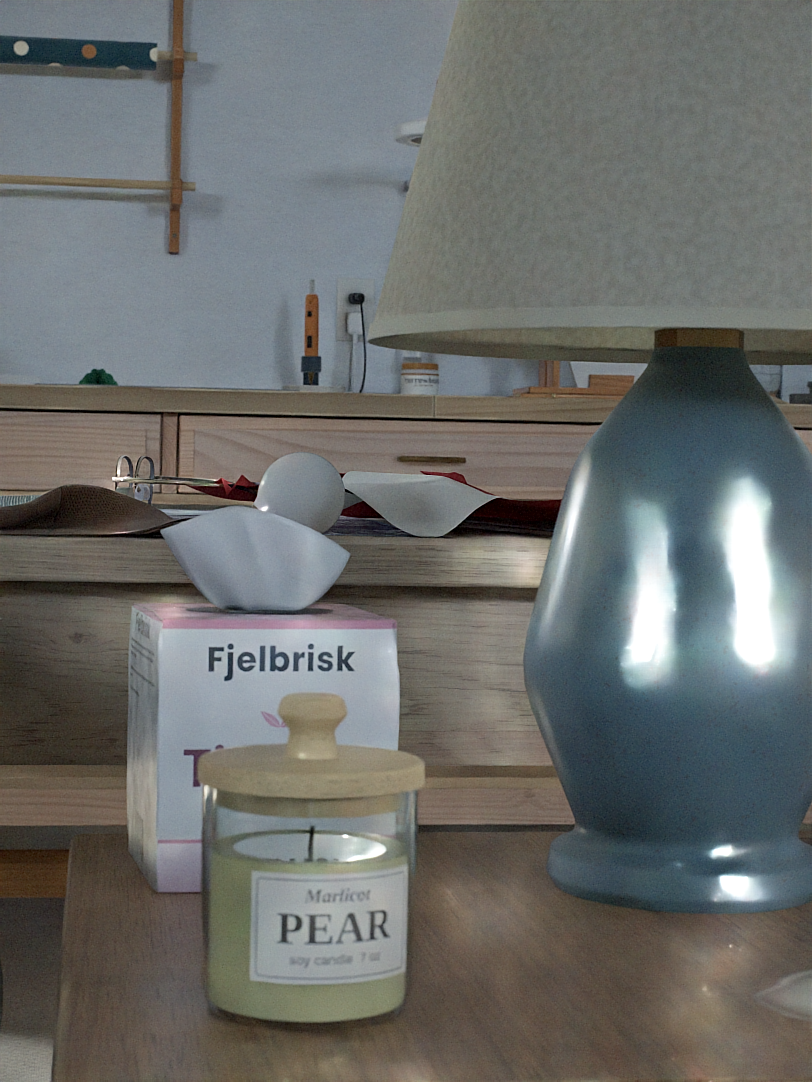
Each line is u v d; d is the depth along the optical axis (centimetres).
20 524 128.3
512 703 127.4
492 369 388.8
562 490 329.5
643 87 86.6
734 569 92.8
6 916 363.9
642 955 85.8
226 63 379.7
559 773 99.0
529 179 88.1
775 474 94.4
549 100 88.5
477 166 90.6
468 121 92.0
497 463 327.8
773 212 84.8
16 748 123.4
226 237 381.0
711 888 93.8
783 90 85.9
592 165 86.7
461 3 96.5
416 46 384.4
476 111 91.6
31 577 119.1
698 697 92.1
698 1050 72.1
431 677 126.6
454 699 126.8
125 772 331.8
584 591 95.1
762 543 93.4
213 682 95.8
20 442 317.5
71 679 123.6
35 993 312.5
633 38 87.1
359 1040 72.4
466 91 92.7
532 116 88.8
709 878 93.8
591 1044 72.5
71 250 377.3
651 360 98.9
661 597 92.9
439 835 112.3
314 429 323.7
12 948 340.5
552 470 329.0
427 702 126.6
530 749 127.6
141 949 85.0
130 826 104.5
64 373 378.1
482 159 90.4
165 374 380.6
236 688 96.0
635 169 85.9
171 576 120.2
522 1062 70.2
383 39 383.5
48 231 376.6
